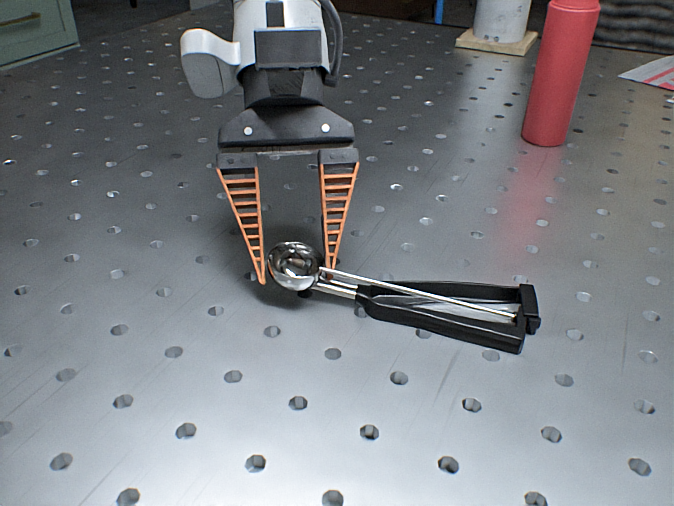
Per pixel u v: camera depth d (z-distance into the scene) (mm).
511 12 996
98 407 369
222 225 547
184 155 668
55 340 418
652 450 349
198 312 445
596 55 1020
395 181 624
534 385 390
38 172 631
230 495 321
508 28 1012
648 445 352
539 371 401
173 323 434
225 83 470
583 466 340
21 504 314
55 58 955
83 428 356
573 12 614
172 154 669
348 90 854
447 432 358
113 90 837
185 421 361
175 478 329
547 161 670
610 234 545
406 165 656
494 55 1010
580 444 352
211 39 416
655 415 371
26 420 360
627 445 352
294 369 398
